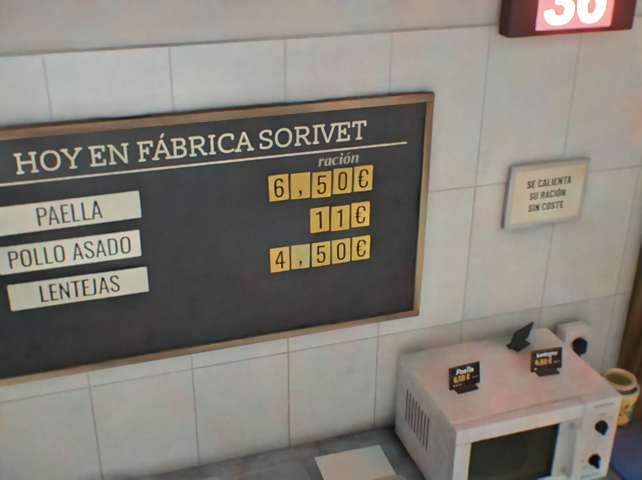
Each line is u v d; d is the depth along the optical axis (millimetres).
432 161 1970
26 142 1634
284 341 2056
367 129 1858
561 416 1925
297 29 1738
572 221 2185
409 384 2081
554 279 2252
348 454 2165
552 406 1924
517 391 1975
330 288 2009
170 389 2010
